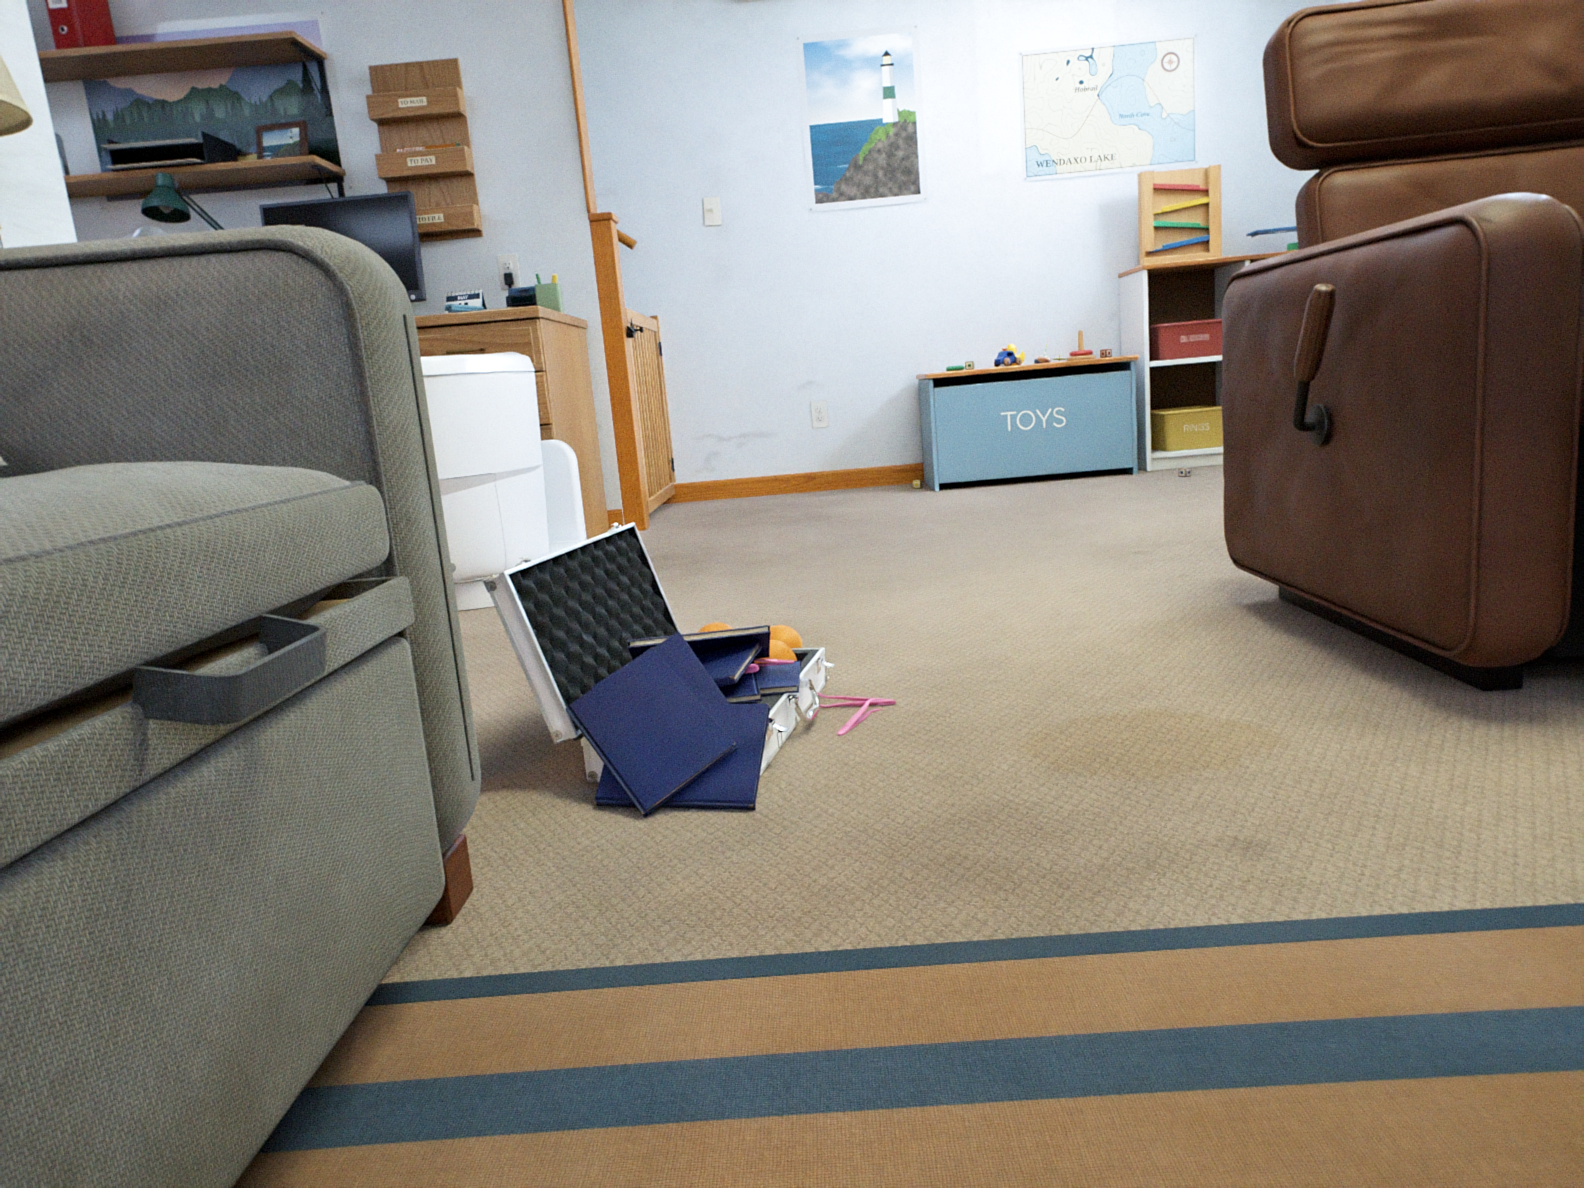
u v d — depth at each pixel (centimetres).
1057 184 454.3
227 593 59.2
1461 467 127.4
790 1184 64.1
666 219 459.5
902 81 447.8
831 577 263.9
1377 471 143.4
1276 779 118.5
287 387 84.9
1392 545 141.3
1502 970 79.5
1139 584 225.0
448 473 246.3
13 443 85.7
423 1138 71.1
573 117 364.5
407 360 91.6
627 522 389.9
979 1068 73.1
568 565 149.7
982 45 445.0
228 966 58.0
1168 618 194.1
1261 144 450.2
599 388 380.8
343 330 85.9
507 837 120.7
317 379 85.4
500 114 364.7
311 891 67.3
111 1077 48.5
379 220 353.2
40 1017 44.7
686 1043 78.7
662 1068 76.1
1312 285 156.2
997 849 107.0
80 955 47.2
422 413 94.0
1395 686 146.3
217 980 56.9
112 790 49.4
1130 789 119.0
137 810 52.3
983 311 464.3
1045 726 142.0
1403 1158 62.3
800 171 455.1
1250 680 154.2
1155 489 380.4
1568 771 114.4
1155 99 447.5
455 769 95.7
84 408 85.1
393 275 92.3
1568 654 135.8
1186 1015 77.0
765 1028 79.7
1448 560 130.0
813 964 87.7
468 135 365.4
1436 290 127.2
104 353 84.4
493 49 361.0
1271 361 172.9
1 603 43.3
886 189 455.5
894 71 447.2
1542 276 120.0
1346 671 154.6
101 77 363.9
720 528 377.5
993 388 427.7
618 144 454.4
